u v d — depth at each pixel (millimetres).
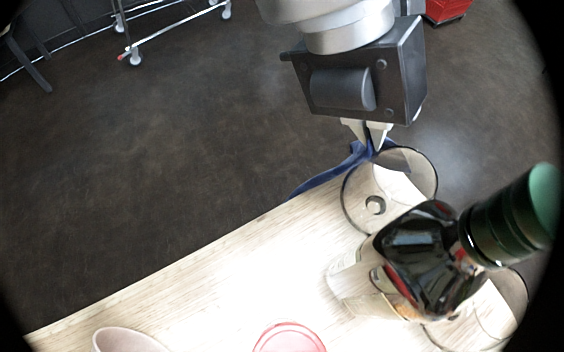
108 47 1774
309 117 1404
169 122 1409
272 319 260
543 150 1273
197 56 1675
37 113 1487
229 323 259
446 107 1426
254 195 1189
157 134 1372
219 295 273
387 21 142
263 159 1281
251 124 1389
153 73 1609
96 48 1778
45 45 1737
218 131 1371
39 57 1774
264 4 136
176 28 1845
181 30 1829
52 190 1221
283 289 275
